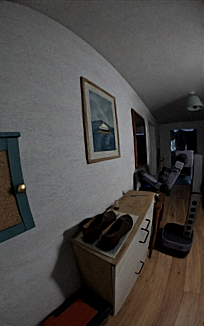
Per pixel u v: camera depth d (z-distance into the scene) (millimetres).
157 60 753
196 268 778
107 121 802
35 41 313
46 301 360
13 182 273
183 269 842
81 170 607
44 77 393
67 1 226
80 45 540
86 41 572
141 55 718
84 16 352
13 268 287
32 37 295
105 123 780
